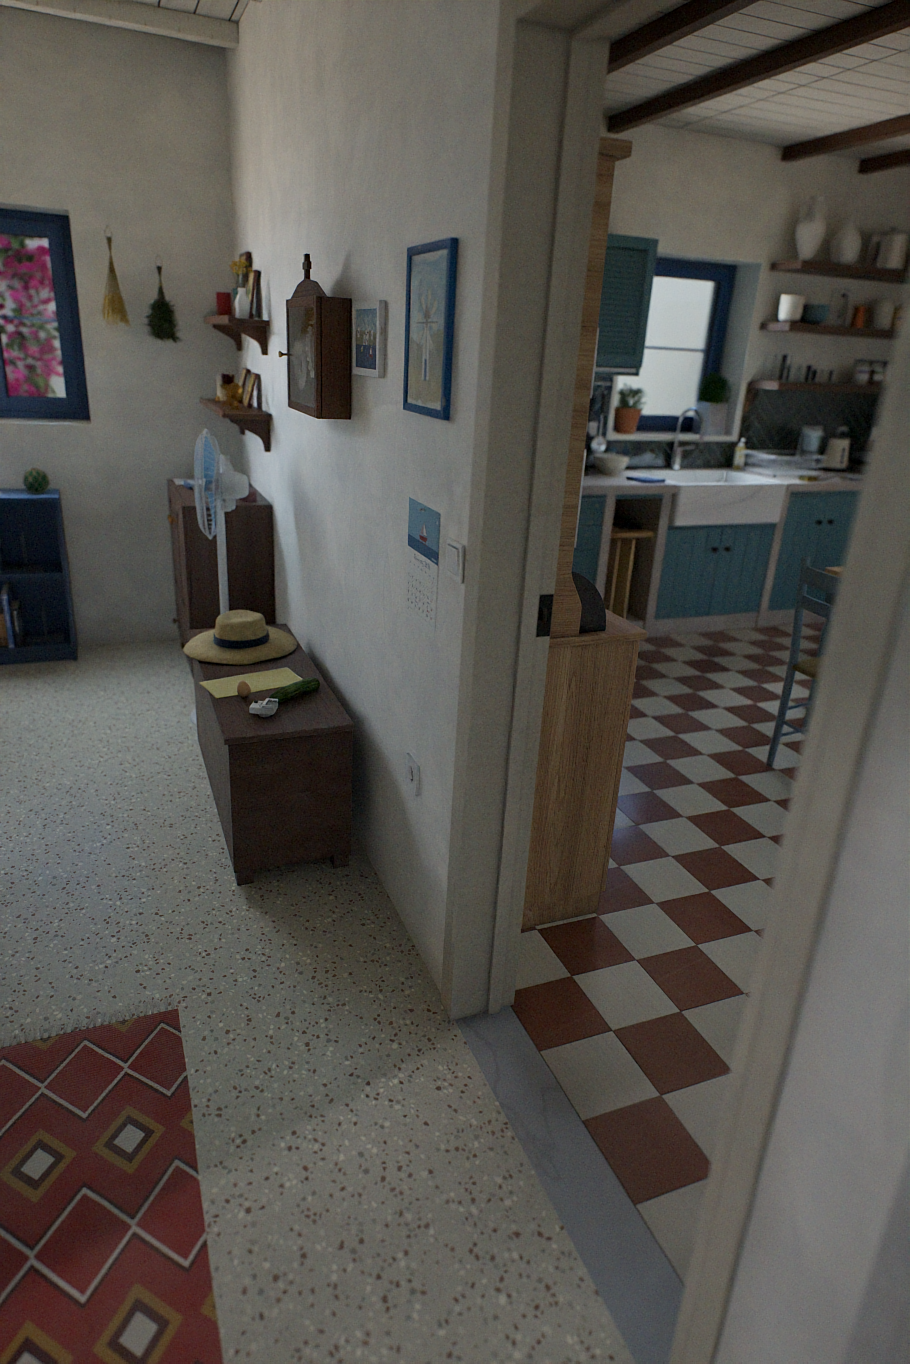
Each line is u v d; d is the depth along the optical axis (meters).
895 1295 0.870
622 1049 2.026
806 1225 0.998
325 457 2.770
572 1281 1.519
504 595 1.713
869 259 5.234
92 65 3.583
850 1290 0.943
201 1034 2.000
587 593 2.123
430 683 2.029
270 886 2.549
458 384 1.714
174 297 3.992
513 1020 2.093
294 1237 1.565
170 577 4.437
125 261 3.869
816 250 5.195
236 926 2.369
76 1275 1.482
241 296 3.384
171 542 4.287
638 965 2.307
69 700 3.733
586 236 1.515
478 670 1.753
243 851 2.500
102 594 4.341
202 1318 1.427
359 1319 1.442
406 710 2.219
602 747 2.295
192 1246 1.536
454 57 1.596
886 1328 0.885
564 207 1.469
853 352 5.568
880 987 0.864
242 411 3.568
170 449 4.218
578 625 2.124
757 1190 1.074
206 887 2.528
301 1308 1.453
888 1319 0.882
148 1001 2.089
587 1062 1.983
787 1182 1.021
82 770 3.153
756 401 5.411
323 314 2.320
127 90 3.655
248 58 3.309
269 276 3.325
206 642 3.011
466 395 1.683
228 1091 1.855
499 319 1.509
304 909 2.455
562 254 1.497
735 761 3.519
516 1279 1.516
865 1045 0.890
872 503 0.806
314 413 2.430
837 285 5.340
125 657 4.256
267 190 3.214
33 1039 1.959
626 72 3.745
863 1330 0.915
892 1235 0.866
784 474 5.180
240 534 3.683
